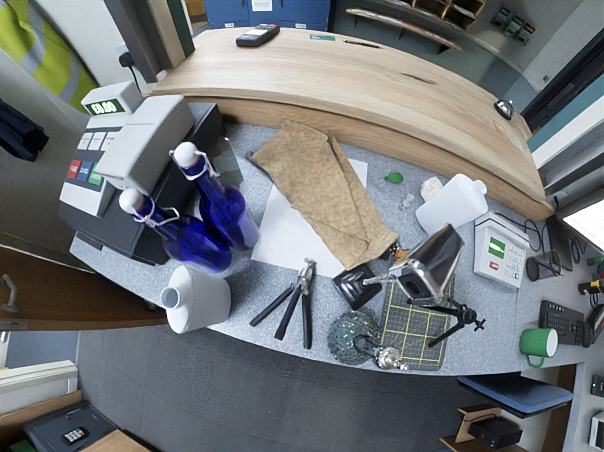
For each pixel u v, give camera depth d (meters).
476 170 0.420
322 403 1.046
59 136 0.638
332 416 1.018
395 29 1.410
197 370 1.068
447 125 0.385
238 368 1.094
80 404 0.754
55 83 0.279
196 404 0.991
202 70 0.418
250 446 0.920
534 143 0.390
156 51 0.365
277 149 0.478
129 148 0.262
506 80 1.304
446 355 0.352
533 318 0.373
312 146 0.485
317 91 0.387
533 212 0.437
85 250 0.384
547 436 0.423
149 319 0.896
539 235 0.454
